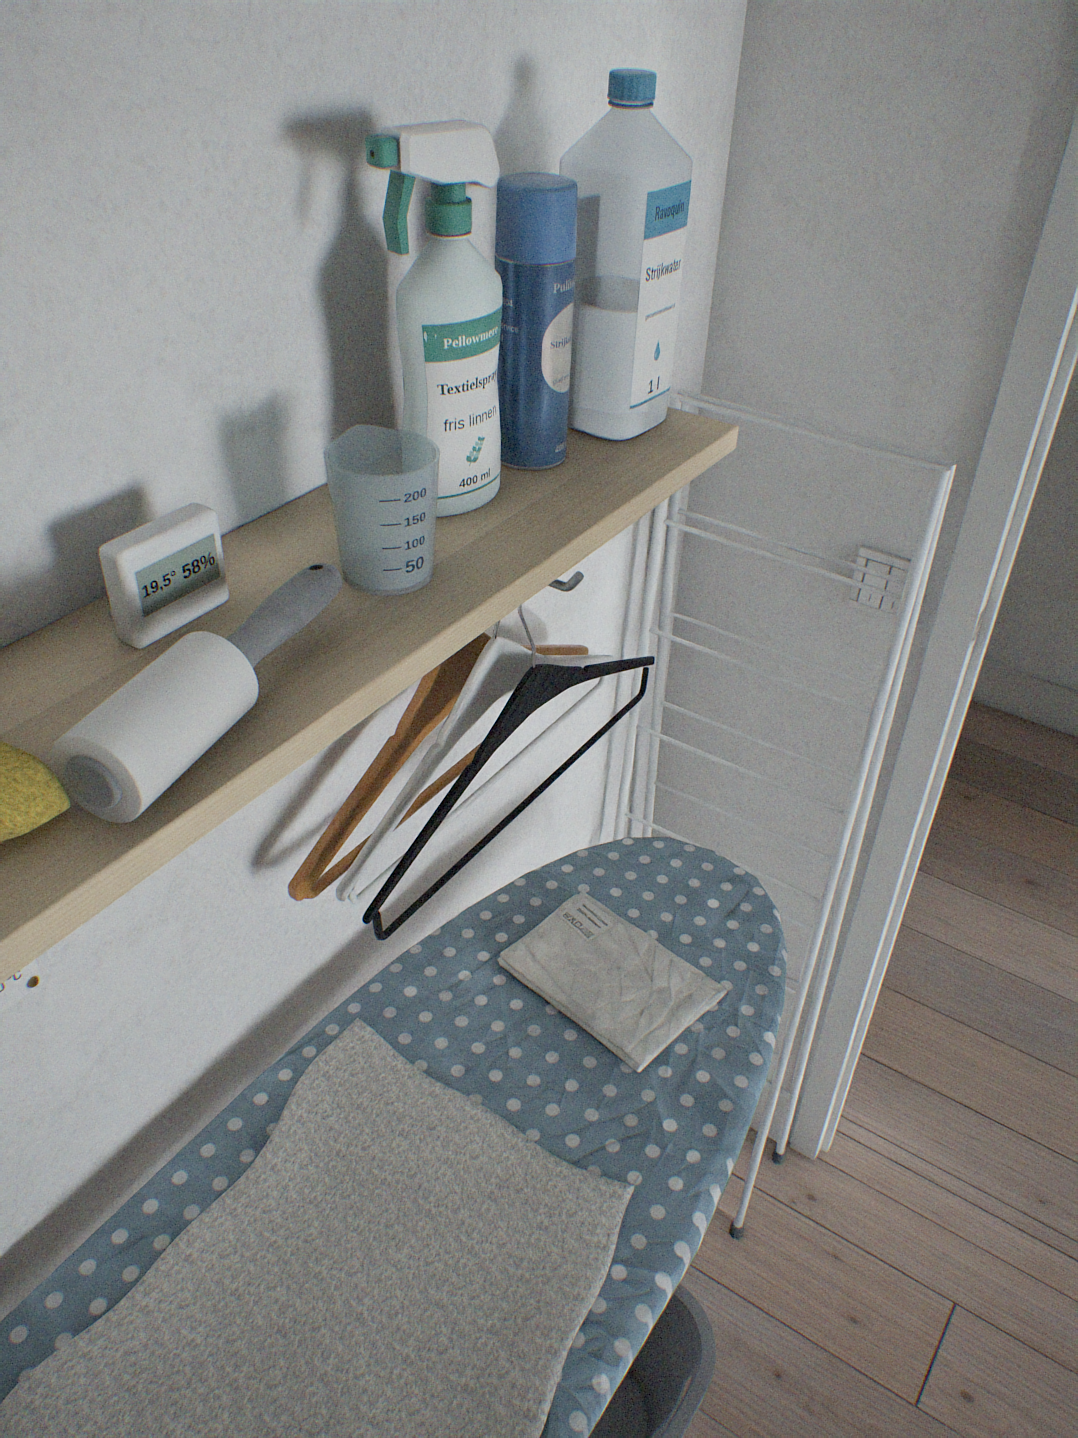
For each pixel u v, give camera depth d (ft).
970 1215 6.199
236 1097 3.285
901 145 3.721
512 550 2.645
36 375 2.120
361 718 2.222
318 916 3.588
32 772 1.844
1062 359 3.814
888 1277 5.911
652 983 3.593
